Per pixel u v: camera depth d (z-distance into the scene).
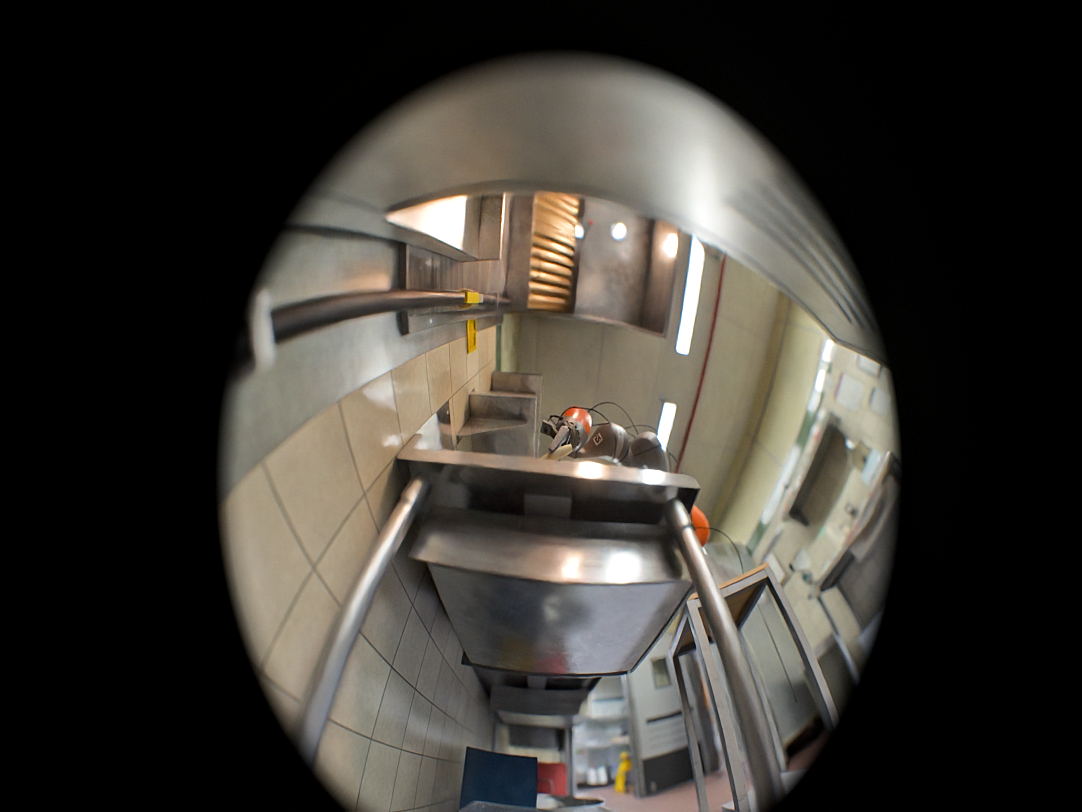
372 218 0.162
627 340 1.957
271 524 0.135
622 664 0.615
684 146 0.075
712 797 0.851
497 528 0.453
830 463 1.126
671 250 1.088
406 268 0.324
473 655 0.589
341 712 0.194
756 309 1.658
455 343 0.671
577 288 1.627
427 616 0.571
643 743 2.121
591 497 0.513
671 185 0.125
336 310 0.165
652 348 1.979
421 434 0.503
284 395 0.146
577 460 2.551
